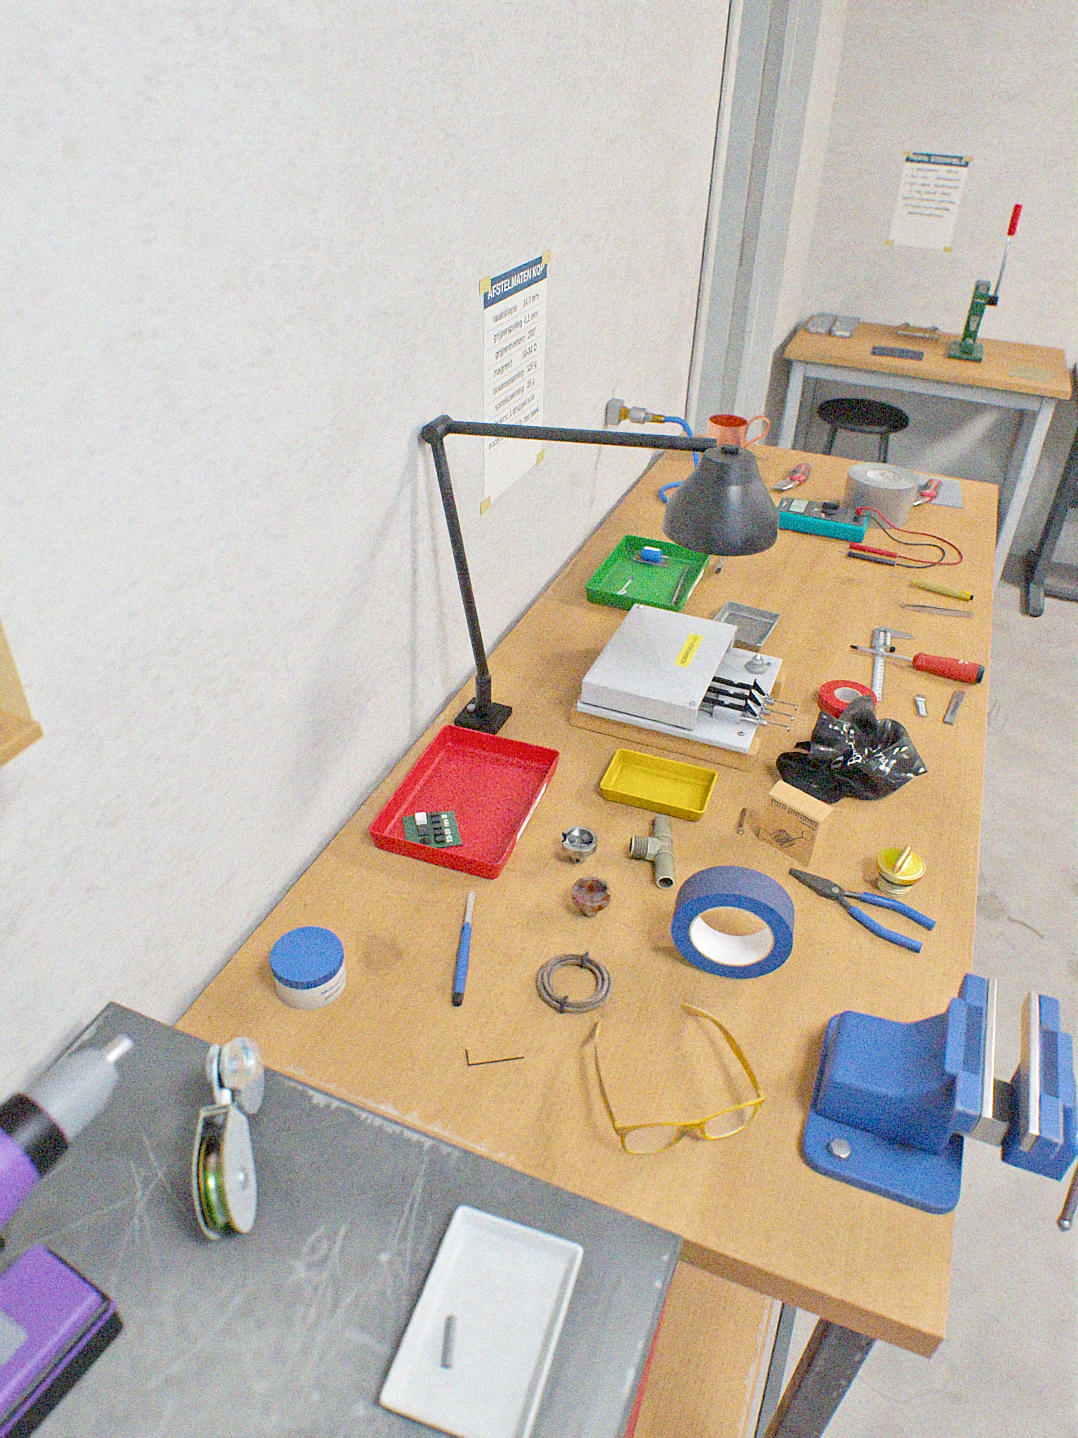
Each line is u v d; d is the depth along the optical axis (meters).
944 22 3.072
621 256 1.641
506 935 1.022
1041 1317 1.554
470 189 1.100
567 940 1.019
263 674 0.955
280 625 0.962
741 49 2.749
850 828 1.172
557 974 0.982
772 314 3.149
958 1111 0.731
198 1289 0.633
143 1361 0.596
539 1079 0.884
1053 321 3.405
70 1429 0.564
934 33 3.097
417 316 1.062
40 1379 0.551
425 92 0.965
